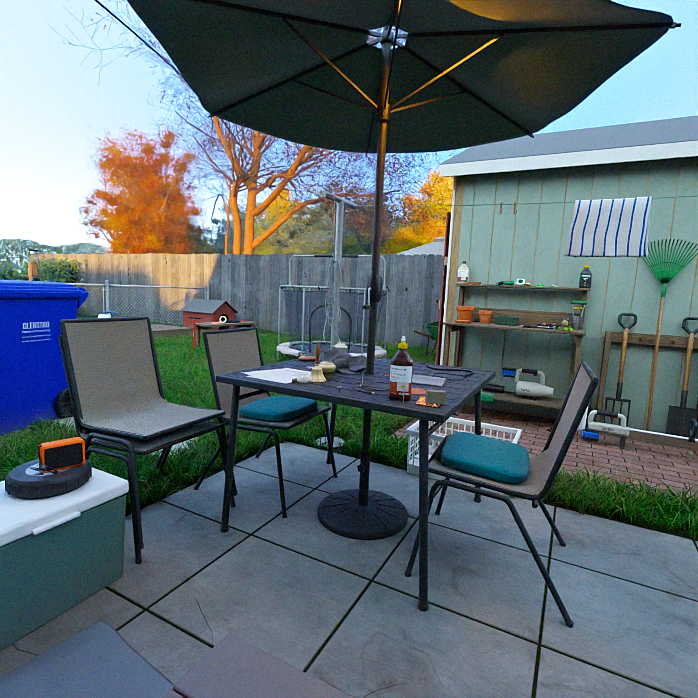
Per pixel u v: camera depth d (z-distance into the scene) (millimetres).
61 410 3400
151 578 1639
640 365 3715
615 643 1427
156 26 1565
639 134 3981
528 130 2427
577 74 1759
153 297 11550
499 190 4104
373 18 1693
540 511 2293
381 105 1896
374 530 1975
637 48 1580
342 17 1657
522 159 3833
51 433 2837
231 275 10221
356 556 1832
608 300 3778
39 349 3231
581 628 1486
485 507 2309
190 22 1582
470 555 1875
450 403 1572
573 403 1700
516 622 1500
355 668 1289
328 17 1662
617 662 1352
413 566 1782
